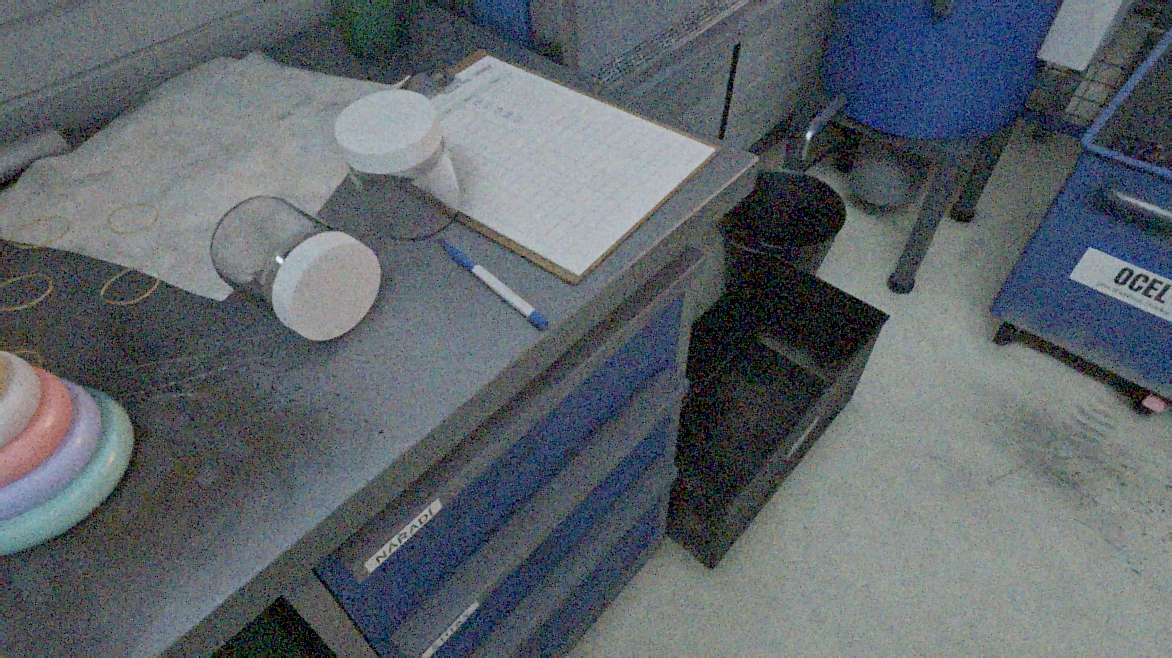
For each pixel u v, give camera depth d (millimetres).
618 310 689
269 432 504
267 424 509
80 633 420
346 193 674
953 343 1668
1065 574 1320
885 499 1419
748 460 1477
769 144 2143
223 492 475
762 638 1256
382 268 608
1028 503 1409
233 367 543
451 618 717
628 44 916
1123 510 1397
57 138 701
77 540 456
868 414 1547
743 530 1366
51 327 573
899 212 1965
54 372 544
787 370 1624
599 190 662
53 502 449
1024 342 1665
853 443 1502
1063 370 1612
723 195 676
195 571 442
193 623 422
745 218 1775
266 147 710
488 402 543
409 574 672
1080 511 1397
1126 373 1418
